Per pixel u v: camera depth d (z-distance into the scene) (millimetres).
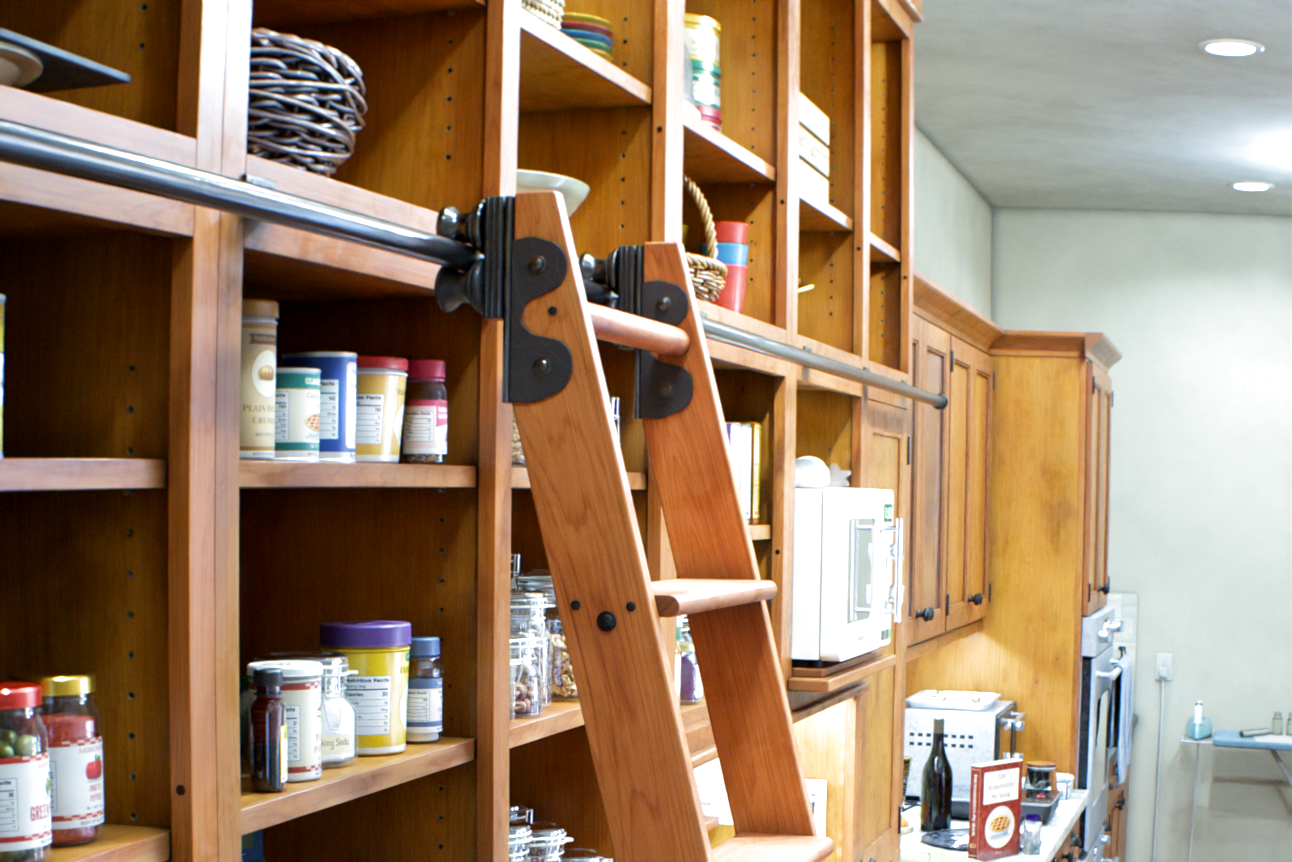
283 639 2213
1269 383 8106
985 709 5914
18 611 1586
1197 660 8386
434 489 2136
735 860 2047
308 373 1763
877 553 3692
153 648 1556
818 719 4017
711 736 2978
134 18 1477
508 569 2155
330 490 2170
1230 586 8295
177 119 1458
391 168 2091
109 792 1588
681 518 2182
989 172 7377
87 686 1479
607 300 2162
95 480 1415
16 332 1548
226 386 1542
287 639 2212
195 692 1538
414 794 2199
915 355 4788
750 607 2177
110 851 1475
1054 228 8246
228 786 1599
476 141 2061
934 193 6903
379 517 2159
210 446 1527
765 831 2213
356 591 2180
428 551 2150
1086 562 6128
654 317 2150
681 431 2166
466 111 2058
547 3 2320
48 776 1409
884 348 4391
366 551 2169
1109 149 6715
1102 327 8263
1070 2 4653
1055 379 6048
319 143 1744
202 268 1487
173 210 1436
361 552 2171
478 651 2137
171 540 1514
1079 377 6027
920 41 5198
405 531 2153
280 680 1759
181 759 1541
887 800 4431
